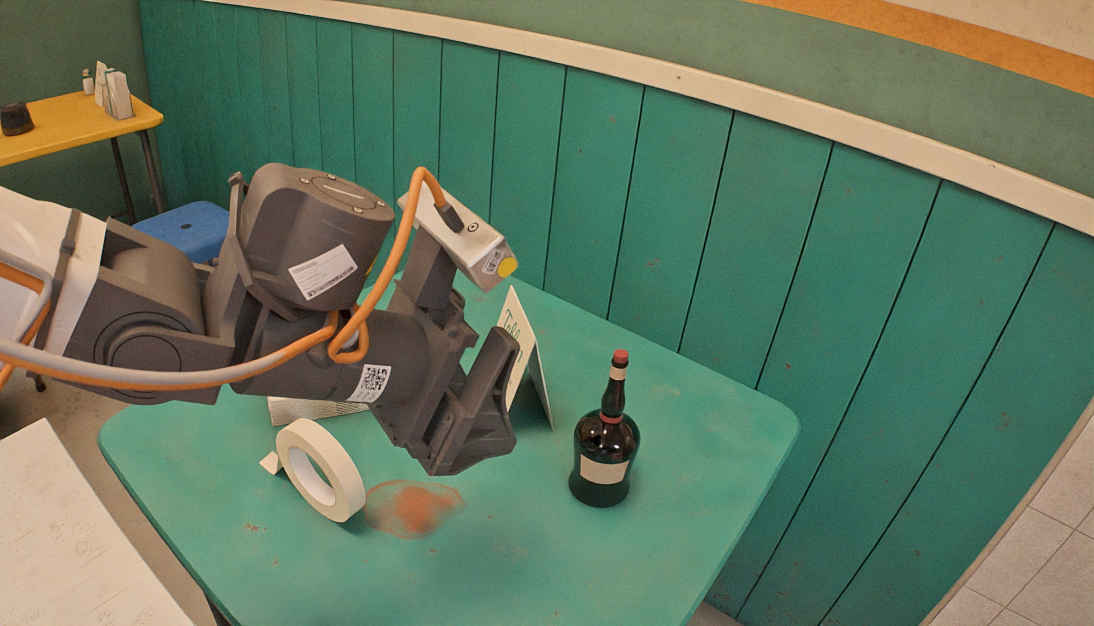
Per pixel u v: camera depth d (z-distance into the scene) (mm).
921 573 897
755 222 893
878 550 940
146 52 2174
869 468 904
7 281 216
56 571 424
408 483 596
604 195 1053
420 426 371
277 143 1706
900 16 664
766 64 801
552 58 1003
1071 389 663
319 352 304
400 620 470
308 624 456
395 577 504
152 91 2256
